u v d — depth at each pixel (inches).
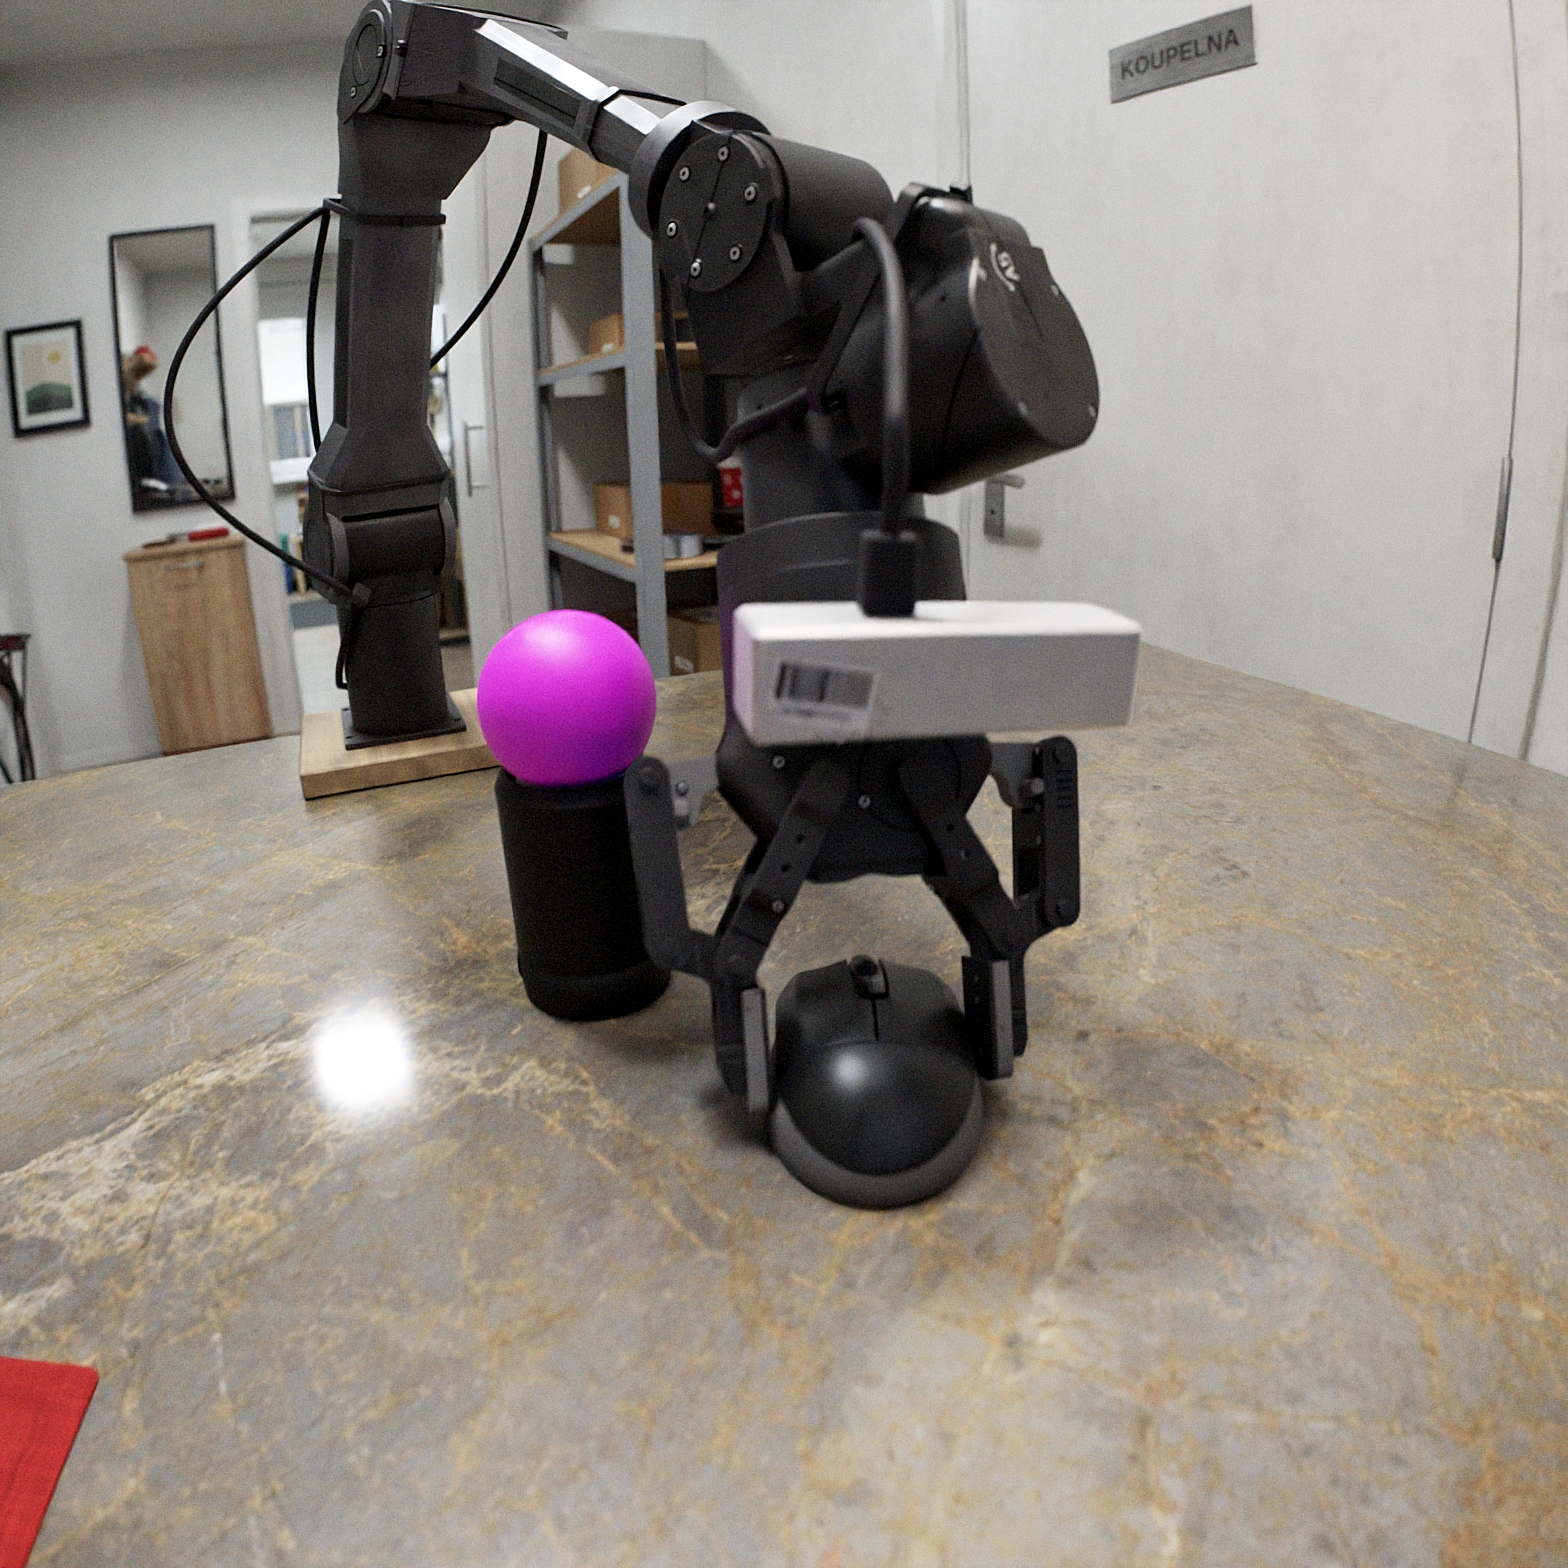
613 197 57.79
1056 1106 11.25
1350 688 35.56
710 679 30.34
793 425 10.86
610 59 70.73
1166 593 43.61
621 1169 10.41
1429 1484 5.89
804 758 10.99
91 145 104.29
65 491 118.01
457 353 85.17
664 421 83.28
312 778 21.10
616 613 81.23
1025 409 9.07
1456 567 30.45
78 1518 5.55
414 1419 7.15
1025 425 9.12
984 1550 6.05
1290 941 14.54
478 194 70.03
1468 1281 7.85
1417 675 32.72
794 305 10.45
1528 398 26.14
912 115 52.10
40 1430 6.23
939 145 49.88
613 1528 6.30
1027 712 8.44
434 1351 7.89
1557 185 22.96
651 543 57.54
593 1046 12.65
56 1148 9.91
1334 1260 8.46
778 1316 8.44
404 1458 6.76
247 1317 8.00
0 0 75.15
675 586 88.46
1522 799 19.56
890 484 7.82
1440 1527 5.48
